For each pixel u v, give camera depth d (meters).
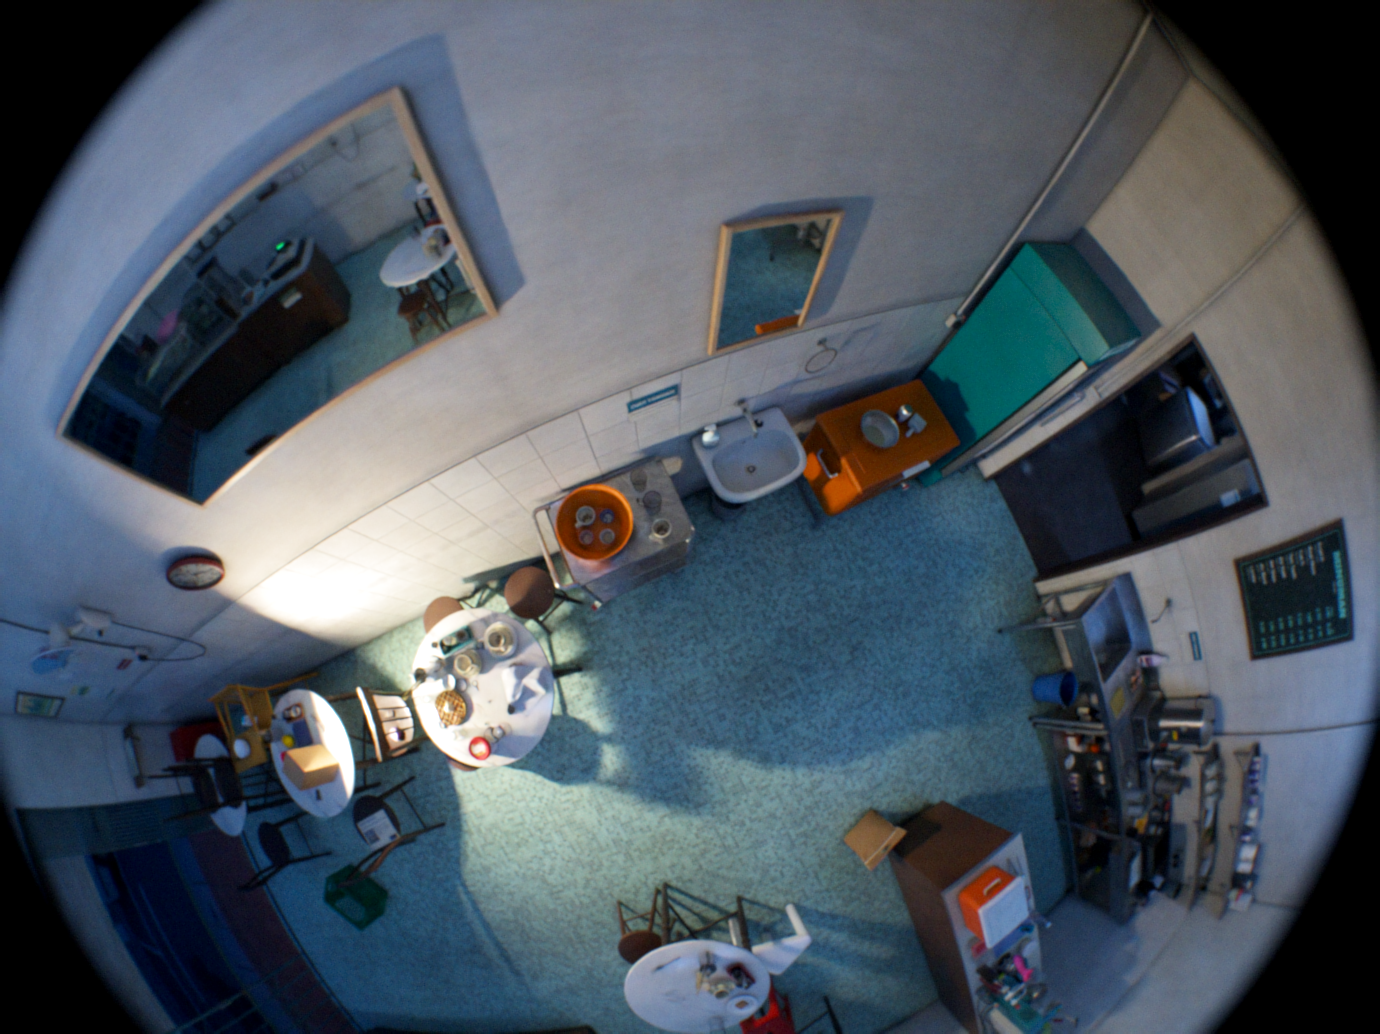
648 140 0.609
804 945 1.762
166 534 0.712
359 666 2.522
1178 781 1.243
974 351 1.872
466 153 0.488
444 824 2.278
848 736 2.479
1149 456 2.948
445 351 0.914
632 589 2.505
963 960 1.299
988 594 2.700
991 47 0.352
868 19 0.353
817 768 2.432
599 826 2.332
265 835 1.742
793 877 2.248
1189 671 1.323
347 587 1.727
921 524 2.818
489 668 1.840
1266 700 0.651
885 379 2.325
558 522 1.823
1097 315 1.126
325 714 1.743
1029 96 0.484
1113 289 1.217
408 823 2.267
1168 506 2.273
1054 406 2.005
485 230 0.666
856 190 0.882
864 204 0.942
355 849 2.172
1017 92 0.482
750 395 1.870
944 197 0.952
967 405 2.111
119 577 0.621
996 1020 1.023
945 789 2.370
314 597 1.624
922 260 1.283
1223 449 1.734
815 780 2.413
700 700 2.535
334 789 1.643
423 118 0.382
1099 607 2.024
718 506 2.594
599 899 2.200
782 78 0.514
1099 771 2.018
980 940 1.280
